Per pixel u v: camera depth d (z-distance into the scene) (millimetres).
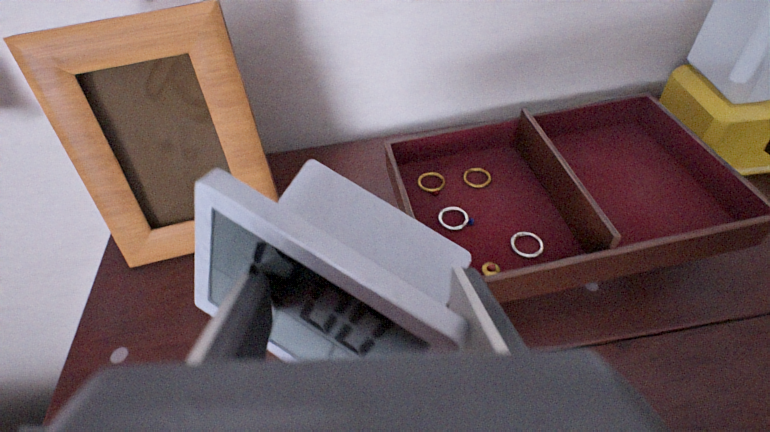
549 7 412
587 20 428
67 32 275
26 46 274
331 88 441
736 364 279
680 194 316
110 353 316
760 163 367
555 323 306
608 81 484
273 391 74
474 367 79
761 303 305
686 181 324
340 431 67
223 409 71
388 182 413
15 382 766
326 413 70
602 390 74
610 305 312
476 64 445
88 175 318
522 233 300
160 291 349
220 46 297
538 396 73
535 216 313
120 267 369
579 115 358
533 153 334
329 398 73
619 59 465
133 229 345
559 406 71
